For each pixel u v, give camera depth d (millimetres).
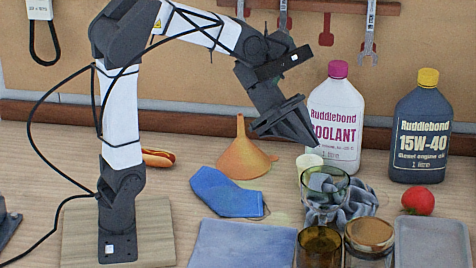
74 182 1498
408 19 1653
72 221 1565
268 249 1506
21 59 1848
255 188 1685
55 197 1662
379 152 1802
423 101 1607
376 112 1770
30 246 1527
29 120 1441
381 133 1789
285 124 1504
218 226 1554
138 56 1308
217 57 1765
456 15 1633
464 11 1626
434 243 1522
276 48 1530
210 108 1849
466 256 1459
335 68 1616
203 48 1760
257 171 1719
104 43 1329
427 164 1665
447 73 1698
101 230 1515
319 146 1698
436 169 1673
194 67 1787
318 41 1709
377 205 1620
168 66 1796
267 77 1429
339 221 1543
